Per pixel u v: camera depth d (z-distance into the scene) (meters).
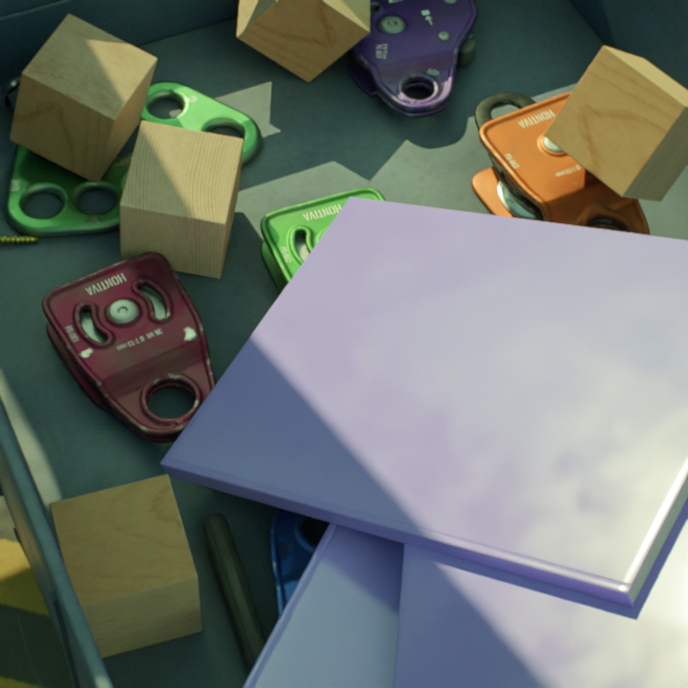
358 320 0.716
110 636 0.657
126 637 0.662
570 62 0.886
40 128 0.796
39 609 0.699
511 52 0.889
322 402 0.689
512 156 0.790
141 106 0.825
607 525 0.589
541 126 0.803
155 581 0.637
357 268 0.741
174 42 0.885
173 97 0.855
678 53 0.824
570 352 0.655
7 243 0.796
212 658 0.673
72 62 0.785
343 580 0.639
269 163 0.835
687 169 0.842
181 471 0.694
